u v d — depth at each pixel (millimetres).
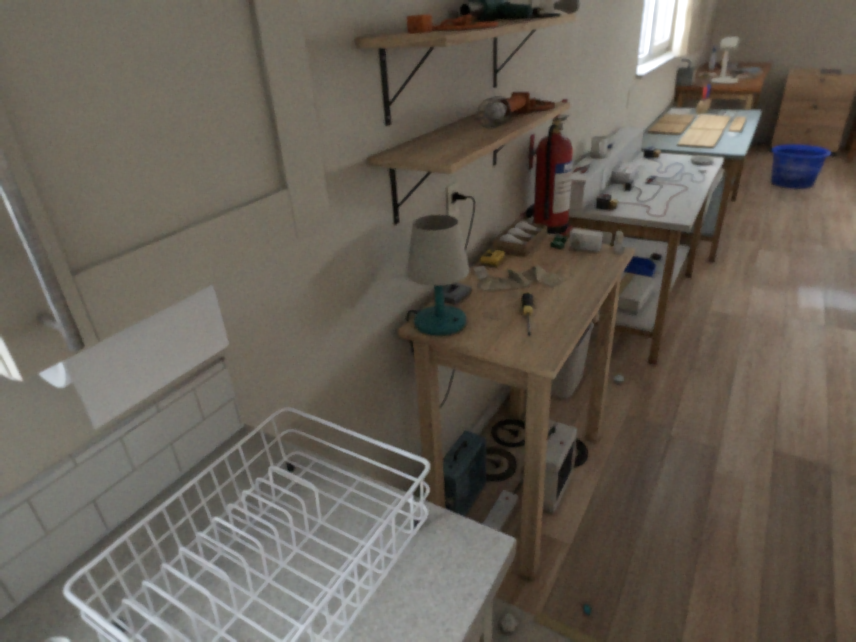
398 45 1186
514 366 1420
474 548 883
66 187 483
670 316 3225
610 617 1705
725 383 2662
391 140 1432
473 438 2077
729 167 3497
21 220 413
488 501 2120
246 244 660
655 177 3026
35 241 424
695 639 1634
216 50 580
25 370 478
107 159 508
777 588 1756
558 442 2020
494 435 2427
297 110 685
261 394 1217
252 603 822
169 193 569
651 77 3980
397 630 775
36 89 448
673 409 2520
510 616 1688
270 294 1176
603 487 2149
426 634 768
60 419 849
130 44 504
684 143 3646
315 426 1411
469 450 2024
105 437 907
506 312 1632
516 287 1762
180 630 792
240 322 1120
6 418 783
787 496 2064
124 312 545
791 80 5702
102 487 923
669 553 1885
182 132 567
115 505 951
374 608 805
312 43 1128
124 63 503
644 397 2605
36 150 458
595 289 1726
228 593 838
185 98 562
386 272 1543
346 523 939
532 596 1777
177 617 809
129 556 905
